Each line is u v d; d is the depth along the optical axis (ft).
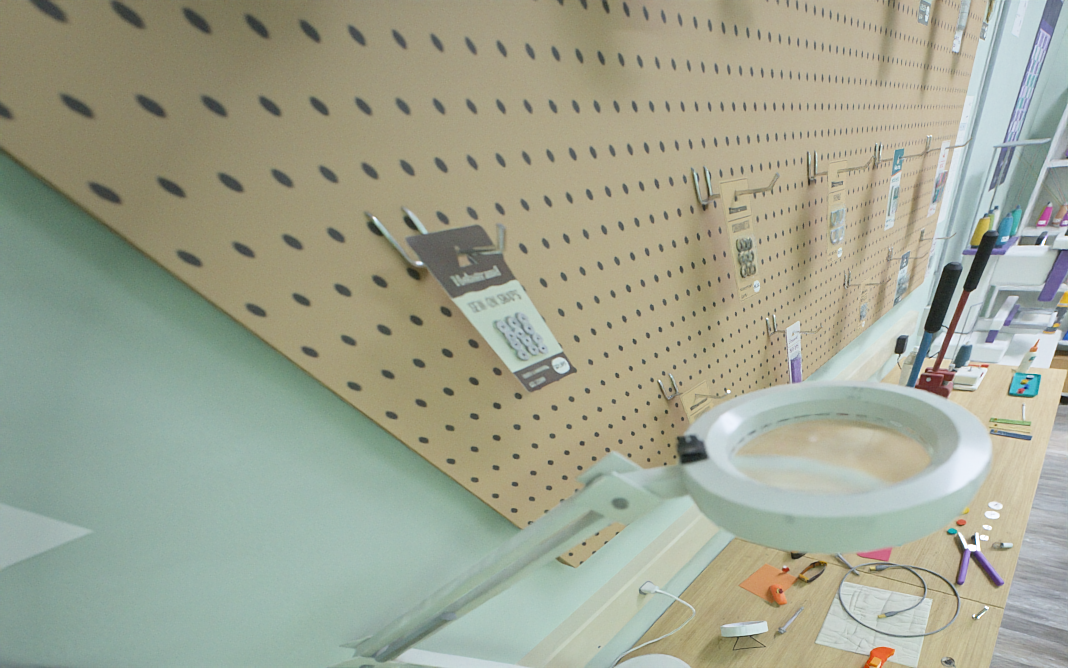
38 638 0.675
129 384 0.647
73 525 0.656
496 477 1.150
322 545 0.944
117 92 0.510
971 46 2.681
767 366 2.184
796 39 1.401
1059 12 4.512
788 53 1.397
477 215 0.866
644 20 0.978
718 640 2.350
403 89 0.706
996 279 5.064
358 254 0.743
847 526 0.491
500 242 0.713
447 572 1.230
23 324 0.559
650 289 1.325
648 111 1.078
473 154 0.819
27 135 0.478
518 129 0.863
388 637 0.874
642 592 2.027
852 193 2.173
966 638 2.251
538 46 0.833
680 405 1.704
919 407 0.665
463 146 0.801
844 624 2.366
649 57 1.023
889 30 1.836
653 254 1.278
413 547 1.116
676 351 1.548
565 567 1.646
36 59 0.466
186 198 0.579
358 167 0.700
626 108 1.028
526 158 0.896
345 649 1.079
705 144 1.270
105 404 0.637
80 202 0.519
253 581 0.869
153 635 0.781
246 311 0.664
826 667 2.185
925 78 2.324
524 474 1.221
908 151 2.542
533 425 1.179
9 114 0.466
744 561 2.782
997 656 4.905
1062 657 4.840
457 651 1.379
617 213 1.124
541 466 1.259
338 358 0.778
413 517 1.084
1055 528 6.356
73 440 0.627
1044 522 6.467
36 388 0.586
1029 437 3.602
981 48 3.049
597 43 0.917
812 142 1.709
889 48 1.895
